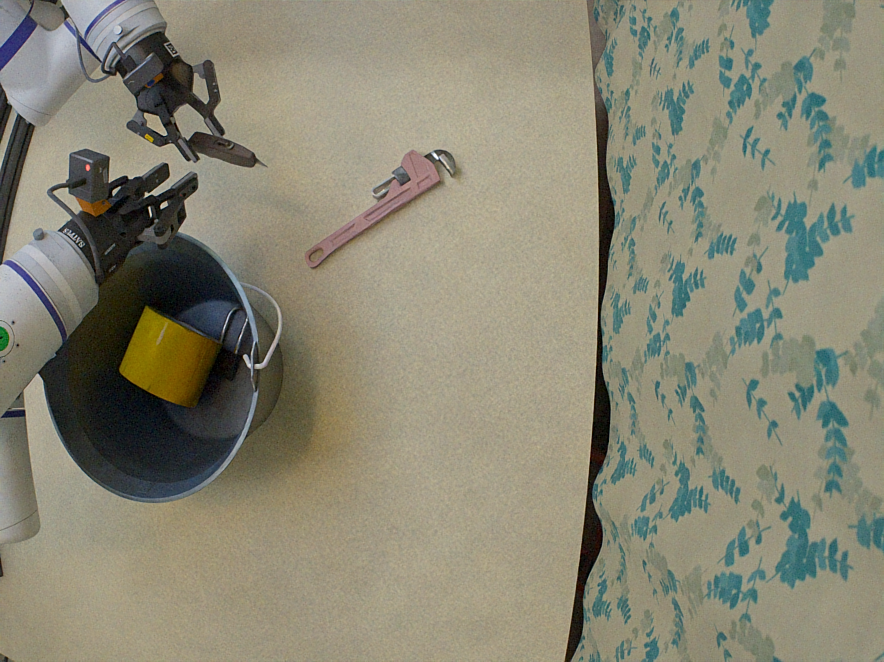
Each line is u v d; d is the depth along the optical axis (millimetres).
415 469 757
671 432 524
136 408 691
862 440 222
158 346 632
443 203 795
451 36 826
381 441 761
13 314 329
